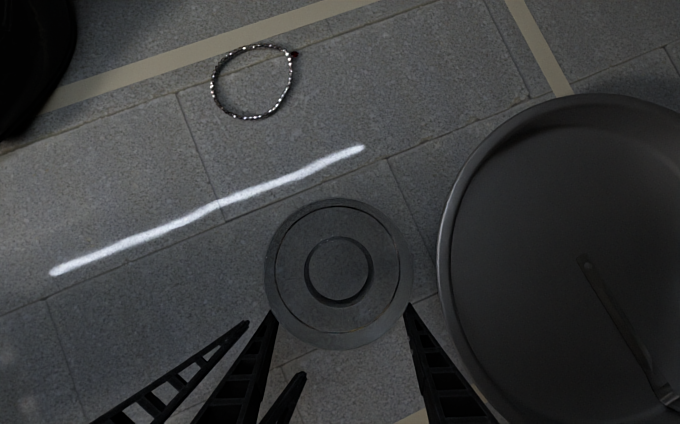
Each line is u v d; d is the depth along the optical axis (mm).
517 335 221
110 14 234
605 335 224
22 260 210
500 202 232
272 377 210
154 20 235
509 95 244
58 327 206
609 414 218
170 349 208
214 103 230
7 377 201
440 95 241
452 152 236
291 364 211
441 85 242
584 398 219
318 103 235
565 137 242
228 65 234
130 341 208
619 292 229
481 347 219
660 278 232
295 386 154
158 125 226
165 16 236
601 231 233
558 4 256
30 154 219
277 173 227
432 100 240
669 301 230
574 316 225
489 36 249
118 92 227
